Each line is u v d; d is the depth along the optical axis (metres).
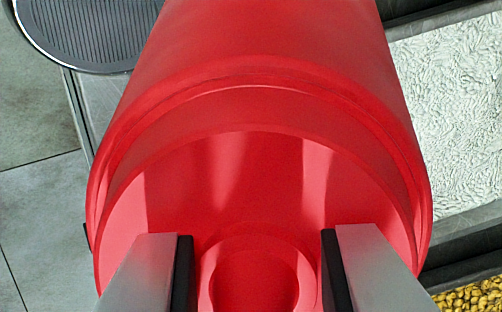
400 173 0.149
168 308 0.115
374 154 0.140
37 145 1.923
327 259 0.127
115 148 0.149
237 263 0.134
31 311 2.251
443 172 0.879
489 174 0.906
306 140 0.133
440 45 0.775
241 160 0.134
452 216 0.915
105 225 0.139
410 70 0.784
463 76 0.805
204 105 0.141
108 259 0.141
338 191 0.136
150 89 0.148
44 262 2.155
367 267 0.121
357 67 0.155
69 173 2.001
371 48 0.174
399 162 0.148
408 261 0.139
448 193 0.912
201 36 0.160
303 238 0.138
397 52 0.764
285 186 0.135
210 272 0.137
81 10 0.412
